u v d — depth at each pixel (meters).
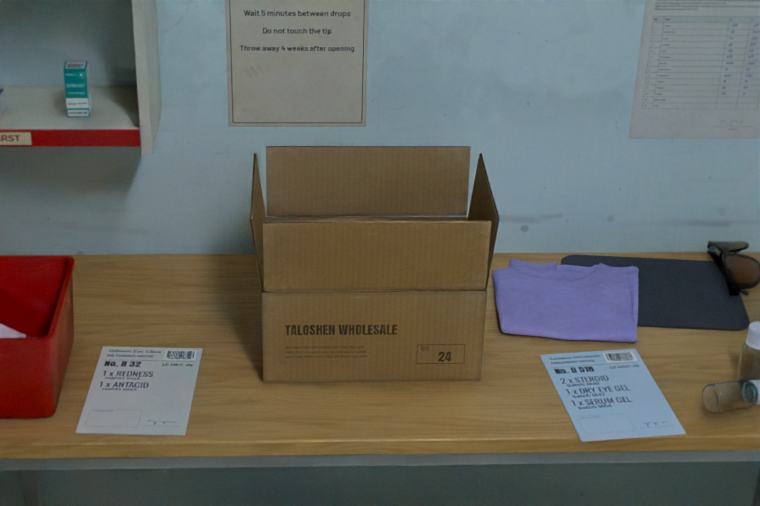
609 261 2.180
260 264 1.790
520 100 2.102
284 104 2.086
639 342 1.976
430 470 2.437
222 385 1.857
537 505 2.487
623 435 1.774
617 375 1.897
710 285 2.119
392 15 2.027
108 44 2.027
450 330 1.836
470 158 2.145
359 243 1.757
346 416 1.800
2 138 1.908
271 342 1.832
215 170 2.134
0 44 2.019
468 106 2.103
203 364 1.901
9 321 1.931
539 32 2.051
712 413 1.824
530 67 2.077
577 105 2.111
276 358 1.845
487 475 2.449
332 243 1.755
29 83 2.050
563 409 1.825
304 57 2.051
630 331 1.966
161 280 2.102
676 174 2.177
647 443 1.780
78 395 1.828
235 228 2.185
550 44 2.061
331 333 1.830
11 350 1.718
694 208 2.208
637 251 2.241
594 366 1.916
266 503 2.455
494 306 2.056
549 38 2.056
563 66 2.079
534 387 1.869
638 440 1.777
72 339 1.920
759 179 2.188
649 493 2.487
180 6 2.004
